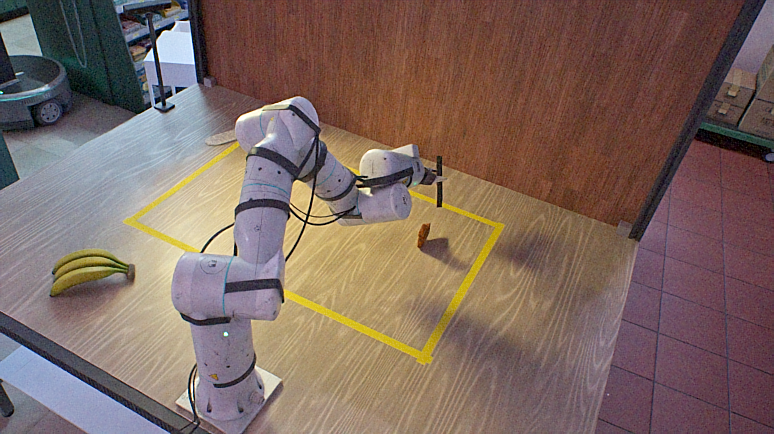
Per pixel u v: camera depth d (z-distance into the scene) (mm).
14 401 2241
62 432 2163
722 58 1548
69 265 1562
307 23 2140
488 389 1455
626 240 1960
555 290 1746
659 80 1687
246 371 1268
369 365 1478
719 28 1548
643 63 1681
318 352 1495
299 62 2256
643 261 3190
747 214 3621
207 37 2406
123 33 3537
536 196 2092
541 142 1966
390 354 1510
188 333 1504
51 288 1534
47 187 1900
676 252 3274
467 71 1949
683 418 2441
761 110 3976
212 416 1311
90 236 1744
